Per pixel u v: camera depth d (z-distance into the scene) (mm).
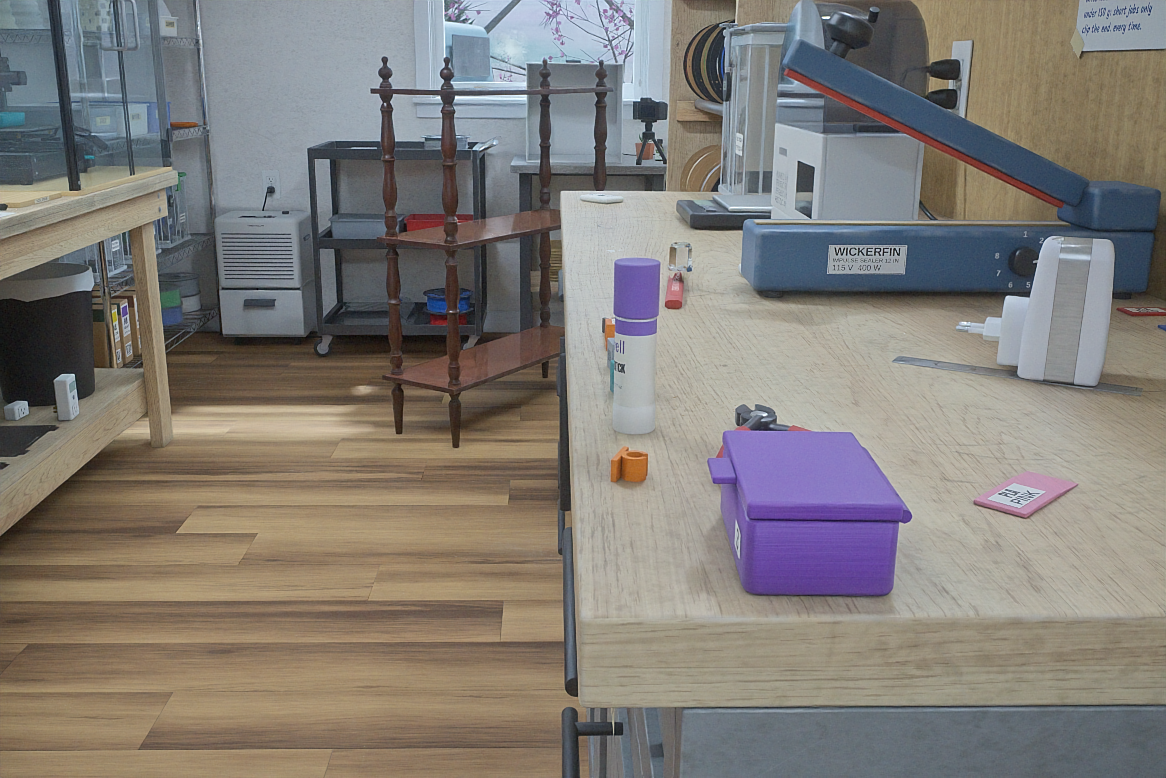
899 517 430
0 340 2911
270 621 2295
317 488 3016
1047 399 708
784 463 471
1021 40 1340
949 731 440
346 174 4598
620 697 432
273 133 4546
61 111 2531
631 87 4560
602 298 1003
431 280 4727
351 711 1979
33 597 2388
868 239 995
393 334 3361
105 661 2137
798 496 435
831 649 429
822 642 428
